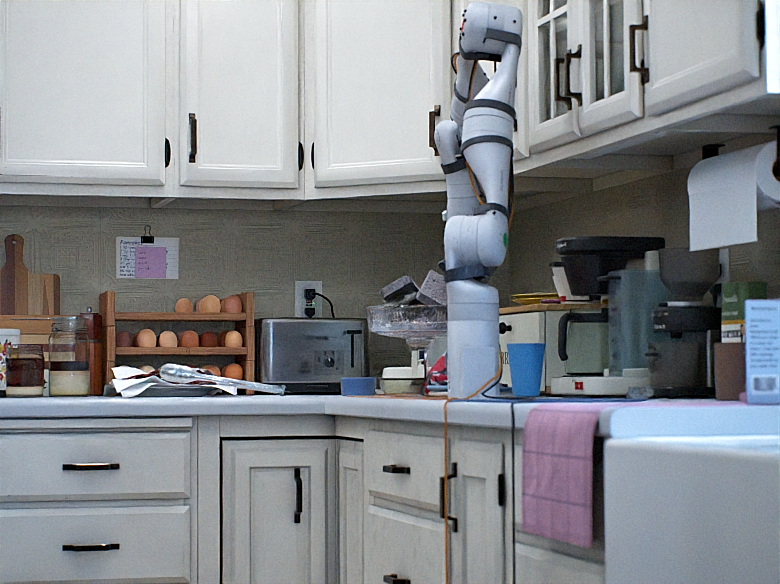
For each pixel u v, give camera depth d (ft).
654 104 10.438
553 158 12.206
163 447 13.320
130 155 14.346
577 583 8.781
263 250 15.650
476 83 11.870
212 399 13.392
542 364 11.625
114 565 13.196
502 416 9.687
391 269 15.929
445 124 12.321
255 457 13.546
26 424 13.062
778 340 8.619
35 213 15.177
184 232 15.485
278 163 14.635
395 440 11.913
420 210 15.993
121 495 13.238
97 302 15.273
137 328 15.352
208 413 13.359
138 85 14.384
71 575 13.116
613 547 8.135
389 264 15.926
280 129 14.644
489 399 10.748
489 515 10.059
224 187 14.572
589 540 8.370
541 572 9.261
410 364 15.938
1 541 13.002
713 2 9.749
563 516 8.670
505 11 11.479
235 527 13.487
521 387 11.554
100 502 13.234
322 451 13.676
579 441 8.498
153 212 15.425
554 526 8.783
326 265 15.784
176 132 14.492
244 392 15.021
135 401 13.240
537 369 11.567
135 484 13.258
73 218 15.254
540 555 9.301
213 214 15.554
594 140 11.503
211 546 13.424
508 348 11.598
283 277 15.684
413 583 11.487
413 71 14.235
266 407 13.469
